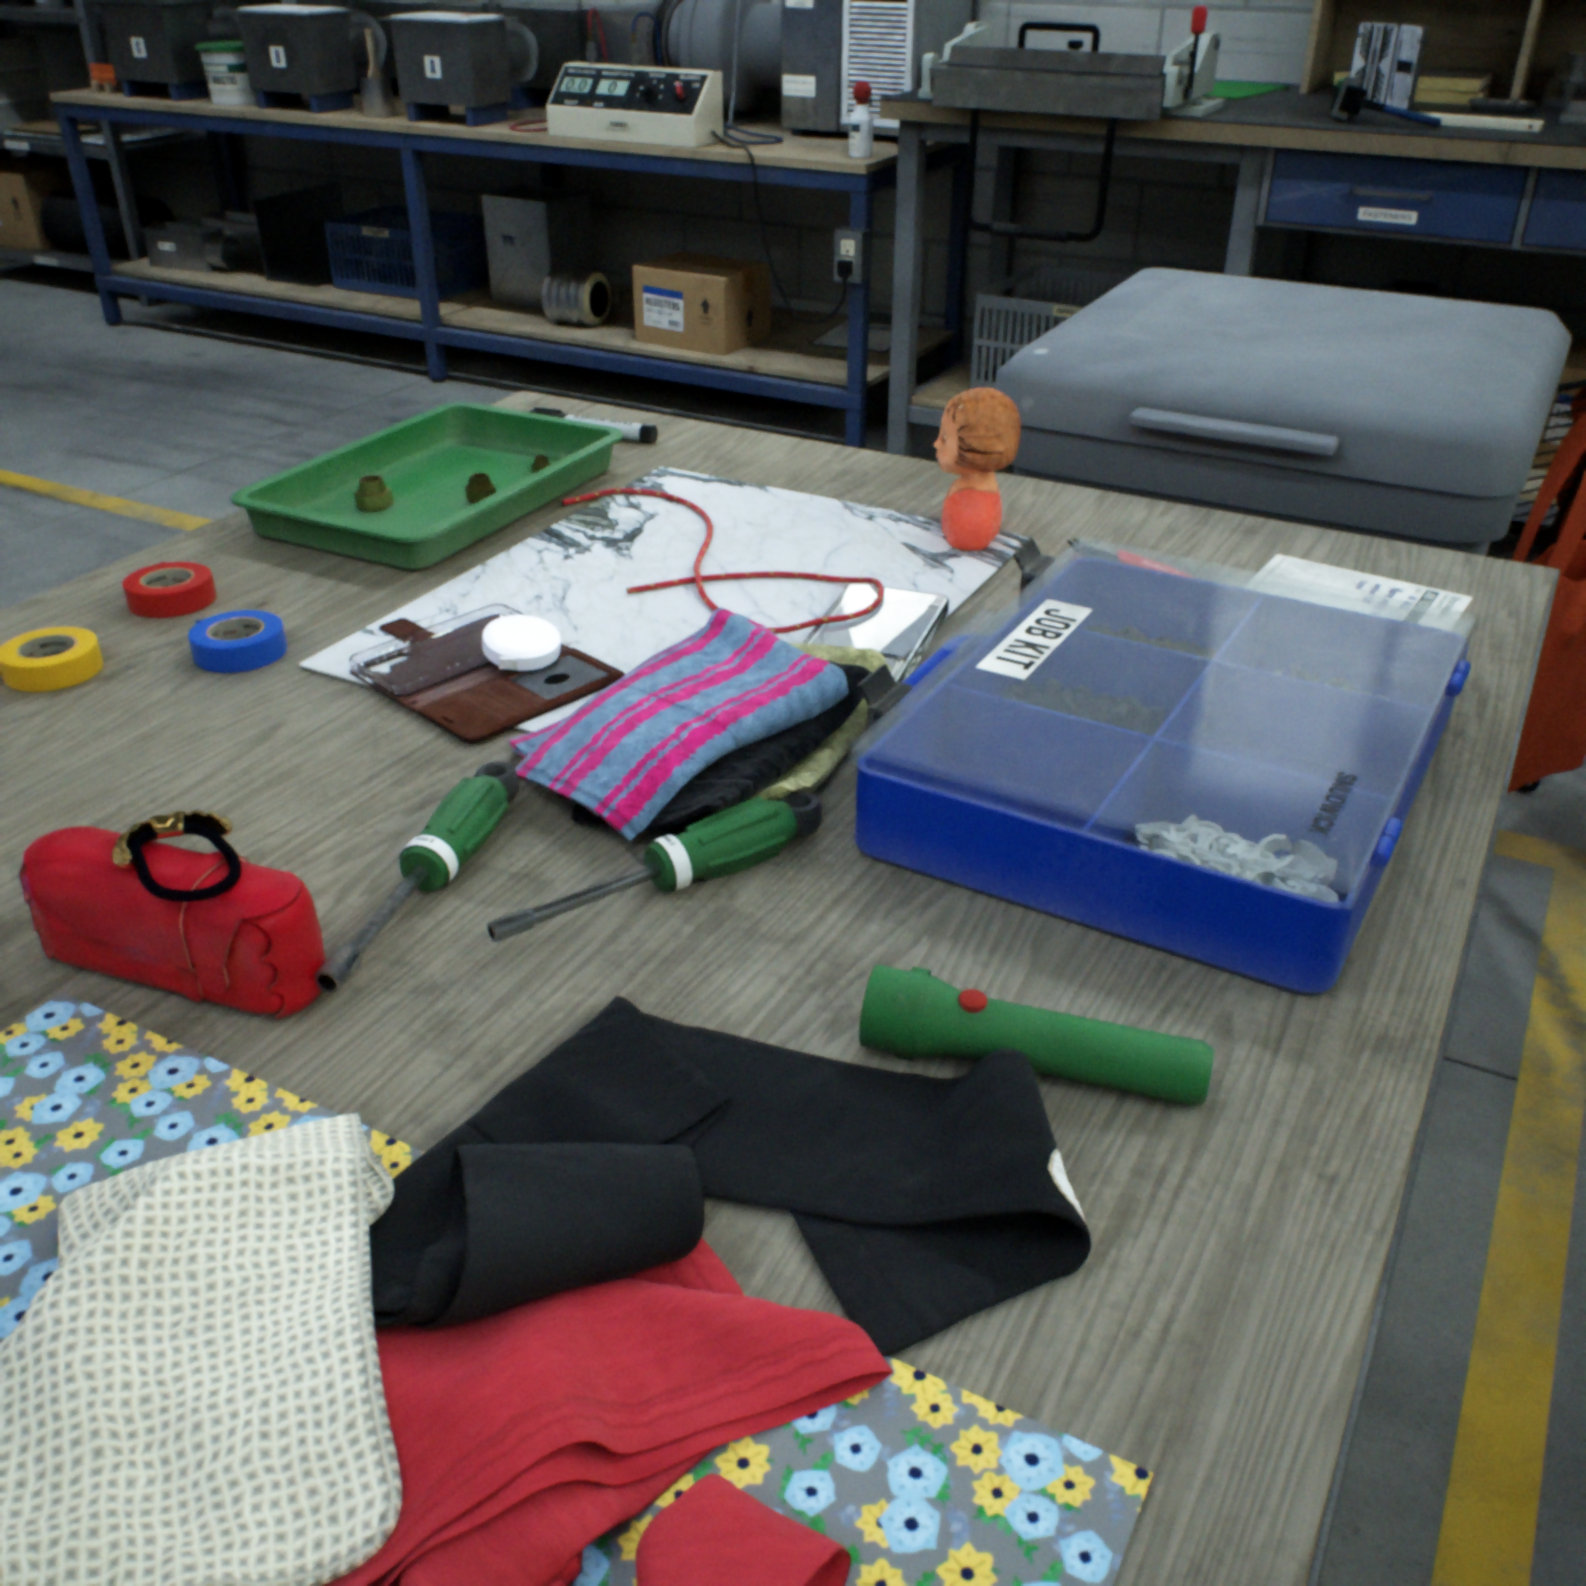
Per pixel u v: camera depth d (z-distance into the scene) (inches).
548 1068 25.47
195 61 172.77
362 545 45.35
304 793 34.22
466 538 46.43
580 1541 18.01
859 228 138.57
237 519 48.92
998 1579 18.31
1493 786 34.61
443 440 54.83
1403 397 50.29
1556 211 110.64
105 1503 18.53
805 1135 24.71
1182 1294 22.12
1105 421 53.86
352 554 45.82
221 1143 24.61
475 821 31.53
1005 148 152.26
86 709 37.67
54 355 181.61
